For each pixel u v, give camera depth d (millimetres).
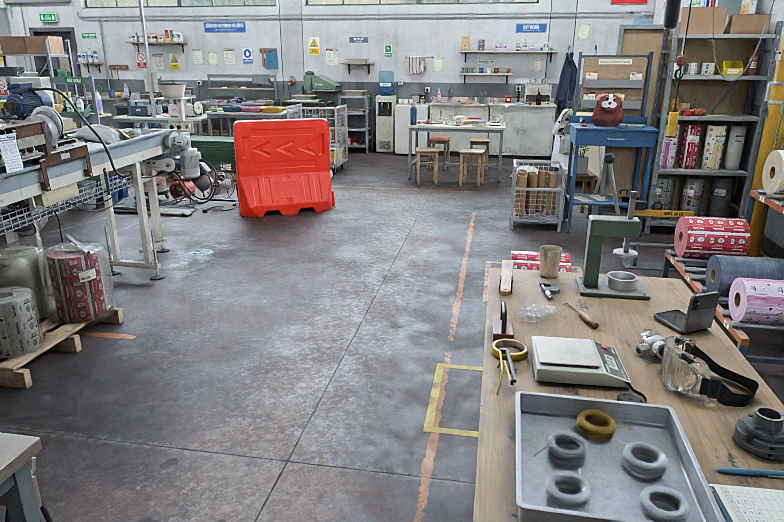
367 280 4481
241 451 2527
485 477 1060
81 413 2792
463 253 5112
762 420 1119
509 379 1300
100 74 11354
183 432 2653
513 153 9958
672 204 5986
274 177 6305
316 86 10352
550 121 9695
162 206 6601
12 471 1166
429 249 5216
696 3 7362
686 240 4114
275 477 2371
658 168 5487
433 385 3042
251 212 6221
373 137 10836
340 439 2609
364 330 3656
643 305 1804
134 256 5002
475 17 9902
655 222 5648
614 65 5611
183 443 2578
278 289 4300
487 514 974
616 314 1740
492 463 1096
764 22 5022
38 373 3144
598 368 1354
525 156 9959
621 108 5436
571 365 1367
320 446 2561
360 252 5128
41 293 3524
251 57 10752
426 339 3542
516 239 5515
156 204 4947
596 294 1864
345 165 9301
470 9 9876
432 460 2475
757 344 3496
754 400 1303
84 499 2249
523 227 5909
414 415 2787
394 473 2396
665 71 5614
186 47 10902
